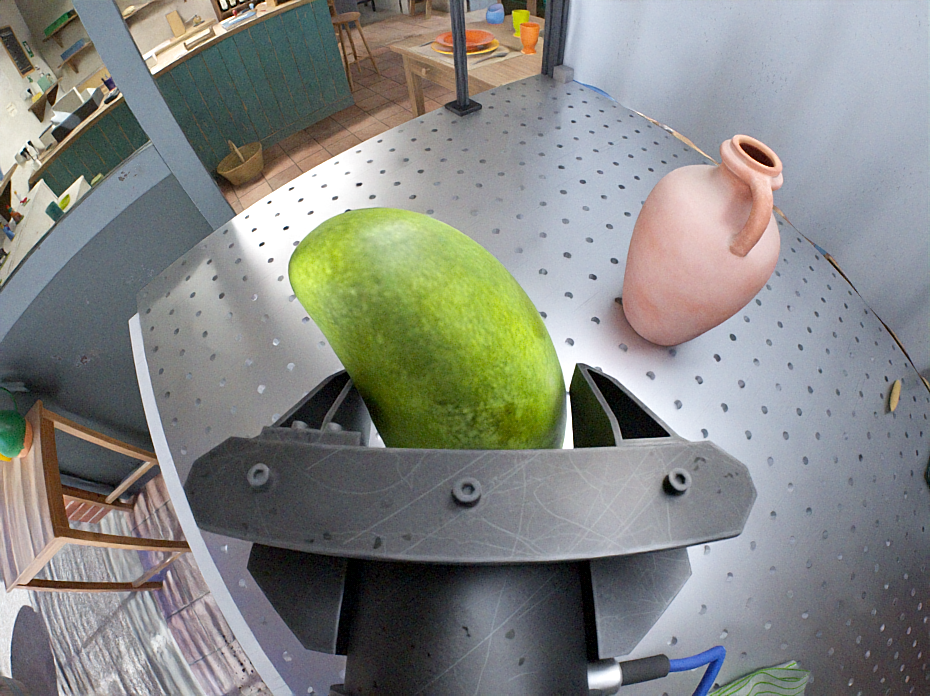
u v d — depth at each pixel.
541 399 0.121
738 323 0.468
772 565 0.323
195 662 0.953
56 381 0.699
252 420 0.444
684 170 0.310
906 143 0.255
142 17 1.776
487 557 0.053
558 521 0.056
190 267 0.573
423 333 0.095
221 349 0.493
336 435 0.073
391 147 0.670
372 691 0.052
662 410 0.423
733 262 0.279
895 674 0.177
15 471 0.553
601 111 0.719
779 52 0.363
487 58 1.187
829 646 0.251
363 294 0.088
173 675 0.908
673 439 0.102
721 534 0.052
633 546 0.052
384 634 0.059
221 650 0.991
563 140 0.658
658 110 0.674
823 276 0.501
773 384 0.424
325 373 0.467
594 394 0.111
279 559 0.079
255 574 0.076
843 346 0.439
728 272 0.286
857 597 0.271
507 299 0.107
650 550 0.052
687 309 0.345
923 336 0.372
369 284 0.088
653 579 0.074
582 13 0.619
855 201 0.408
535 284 0.509
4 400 0.560
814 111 0.380
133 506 1.236
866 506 0.327
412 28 3.288
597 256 0.526
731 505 0.055
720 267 0.287
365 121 2.298
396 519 0.057
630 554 0.052
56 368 0.680
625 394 0.116
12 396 0.552
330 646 0.065
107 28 0.298
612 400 0.122
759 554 0.333
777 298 0.484
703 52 0.492
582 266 0.519
